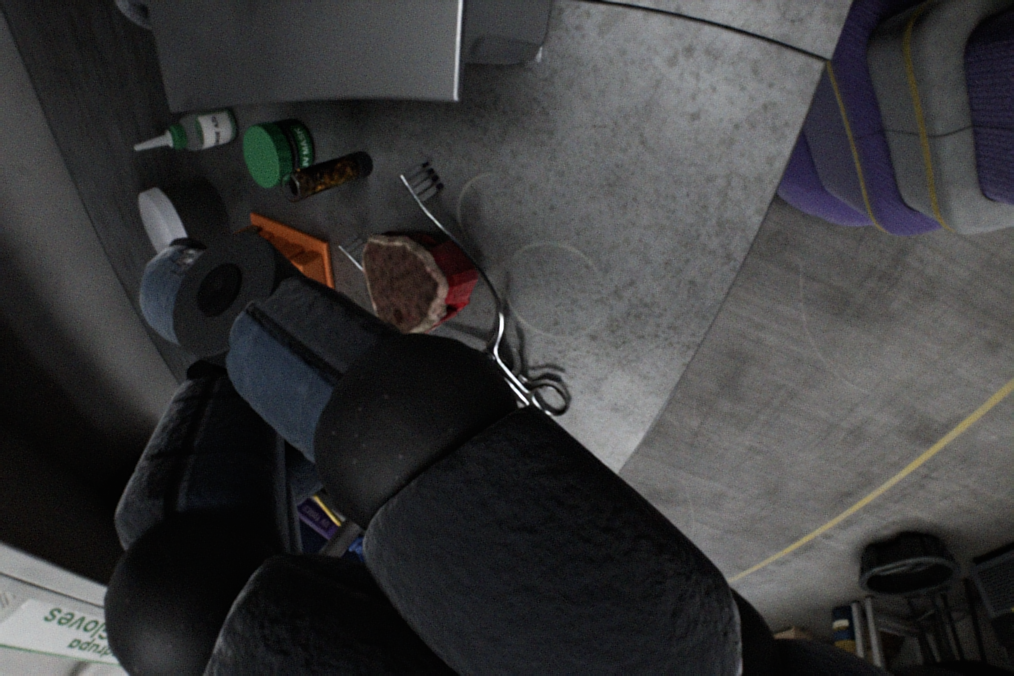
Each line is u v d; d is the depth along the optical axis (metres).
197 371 0.052
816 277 0.814
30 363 0.244
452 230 0.213
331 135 0.208
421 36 0.067
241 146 0.249
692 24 0.107
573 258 0.191
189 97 0.108
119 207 0.280
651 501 1.639
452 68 0.069
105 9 0.186
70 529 0.200
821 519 1.243
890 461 0.955
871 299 0.760
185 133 0.202
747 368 1.057
